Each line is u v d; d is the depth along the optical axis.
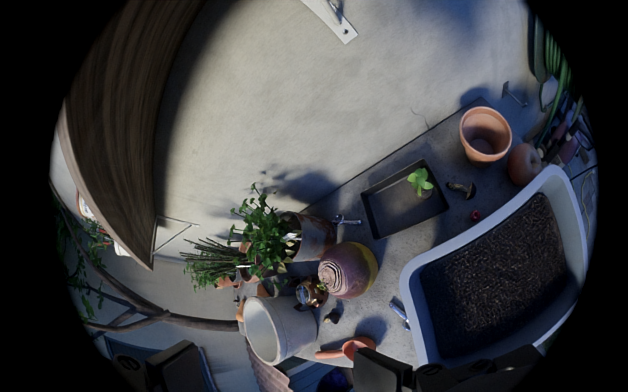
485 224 0.140
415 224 0.304
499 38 0.097
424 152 0.330
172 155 0.237
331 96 0.236
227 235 0.642
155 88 0.104
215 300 1.152
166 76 0.116
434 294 0.195
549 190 0.083
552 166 0.066
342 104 0.253
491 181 0.215
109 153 0.056
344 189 0.460
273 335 0.411
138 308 0.344
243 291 0.708
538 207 0.103
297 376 0.590
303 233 0.347
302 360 0.720
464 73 0.199
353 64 0.193
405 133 0.339
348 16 0.130
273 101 0.222
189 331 0.777
